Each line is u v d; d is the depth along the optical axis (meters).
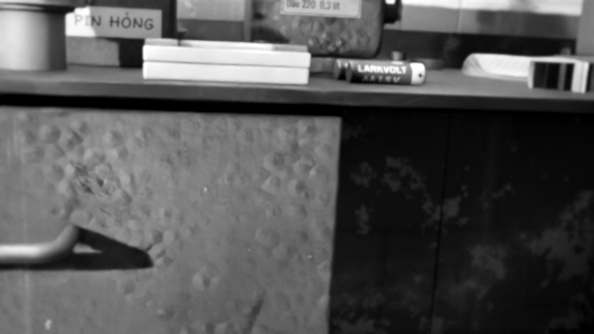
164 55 0.343
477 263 1.147
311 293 0.375
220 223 0.360
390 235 1.114
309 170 0.361
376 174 1.089
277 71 0.353
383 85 0.401
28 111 0.334
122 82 0.317
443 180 1.111
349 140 1.071
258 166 0.356
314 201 0.365
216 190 0.356
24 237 0.346
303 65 0.354
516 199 1.134
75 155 0.342
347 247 1.107
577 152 1.132
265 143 0.354
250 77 0.351
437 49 1.040
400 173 1.095
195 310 0.367
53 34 0.399
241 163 0.355
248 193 0.359
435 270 1.141
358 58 0.578
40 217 0.345
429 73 0.725
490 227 1.137
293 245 0.368
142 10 0.489
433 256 1.133
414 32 1.029
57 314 0.357
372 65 0.409
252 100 0.327
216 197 0.356
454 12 1.054
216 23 0.985
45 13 0.393
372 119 1.070
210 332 0.371
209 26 0.984
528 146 1.117
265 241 0.365
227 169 0.354
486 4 1.059
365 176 1.087
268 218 0.363
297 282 0.373
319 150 0.359
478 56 0.686
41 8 0.385
